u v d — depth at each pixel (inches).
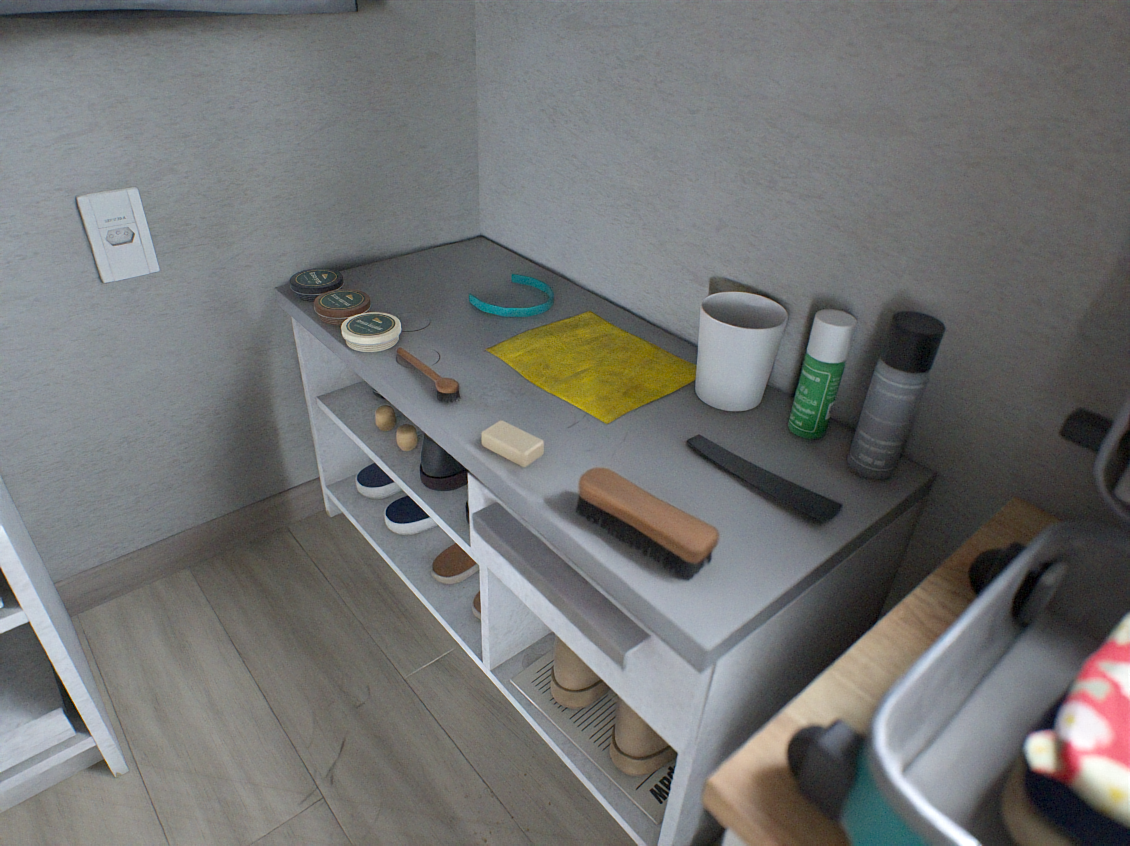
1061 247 26.84
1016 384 29.73
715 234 38.85
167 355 44.69
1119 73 23.81
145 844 36.54
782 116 33.61
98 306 40.95
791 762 19.66
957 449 32.61
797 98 32.75
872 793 16.70
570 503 30.47
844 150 31.92
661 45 37.34
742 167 36.17
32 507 43.49
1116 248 25.54
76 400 42.43
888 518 31.40
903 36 28.50
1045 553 23.65
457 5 46.49
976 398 31.19
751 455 33.77
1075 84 24.83
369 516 52.71
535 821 38.48
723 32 34.42
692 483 31.90
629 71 39.50
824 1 30.35
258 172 43.30
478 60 48.90
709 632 25.24
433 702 44.06
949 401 32.15
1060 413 28.81
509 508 32.09
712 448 33.72
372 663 46.14
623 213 43.49
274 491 54.27
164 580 50.93
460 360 39.73
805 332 36.65
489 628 40.41
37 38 33.97
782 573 27.69
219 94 40.07
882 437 31.35
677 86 37.46
